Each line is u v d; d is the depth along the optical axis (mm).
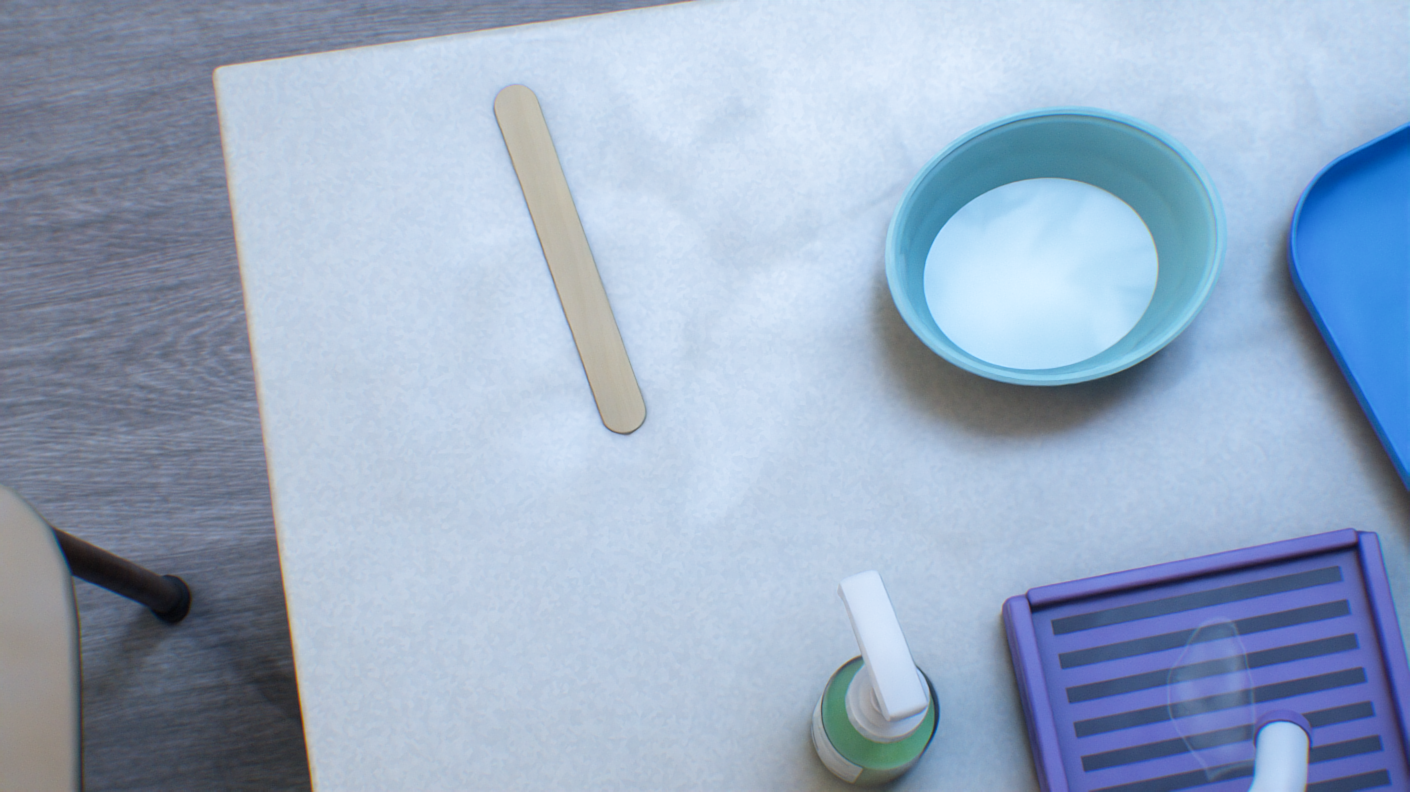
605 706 1482
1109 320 1523
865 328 1521
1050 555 1504
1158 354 1525
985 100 1545
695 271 1523
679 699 1484
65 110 2311
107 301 2286
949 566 1501
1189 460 1516
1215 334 1528
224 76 1531
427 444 1501
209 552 2255
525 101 1533
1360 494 1516
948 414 1515
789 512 1503
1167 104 1549
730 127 1537
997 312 1521
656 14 1546
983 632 1496
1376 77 1556
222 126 1527
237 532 2259
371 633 1483
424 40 1539
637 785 1476
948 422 1514
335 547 1490
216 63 2323
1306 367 1527
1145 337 1502
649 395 1510
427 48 1538
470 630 1486
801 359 1517
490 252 1520
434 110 1532
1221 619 1486
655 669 1486
